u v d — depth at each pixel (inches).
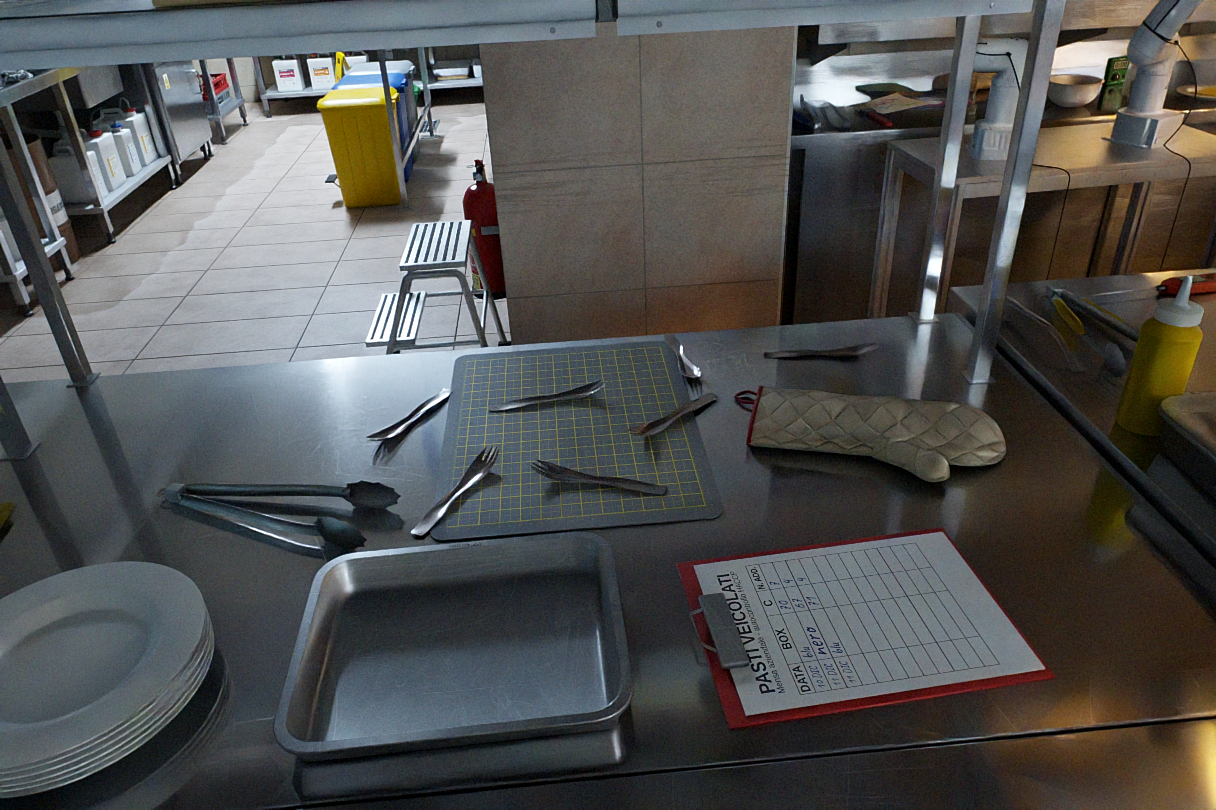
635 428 48.43
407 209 193.93
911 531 40.72
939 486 43.73
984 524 41.10
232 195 209.22
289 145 248.11
